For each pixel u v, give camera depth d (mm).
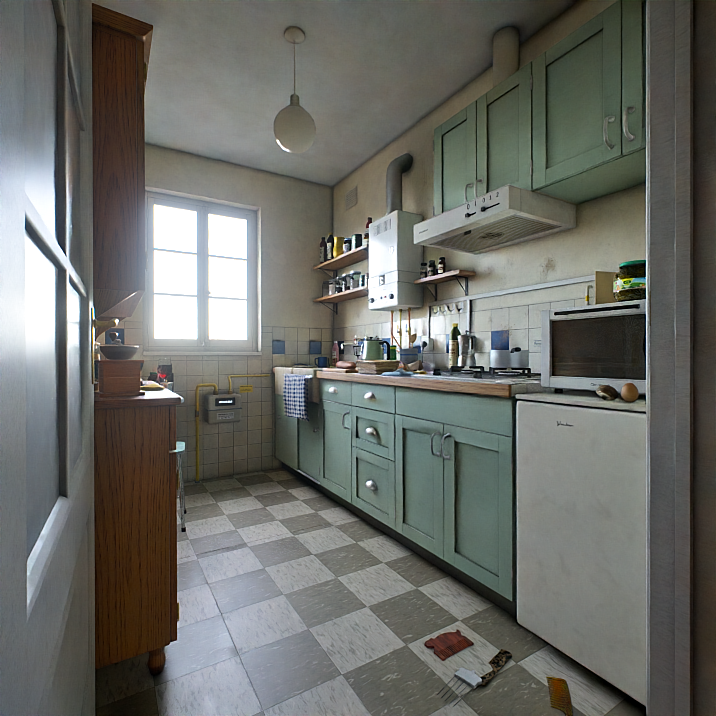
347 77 2361
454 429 1721
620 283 1294
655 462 738
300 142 1996
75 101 878
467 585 1756
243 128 2887
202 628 1492
